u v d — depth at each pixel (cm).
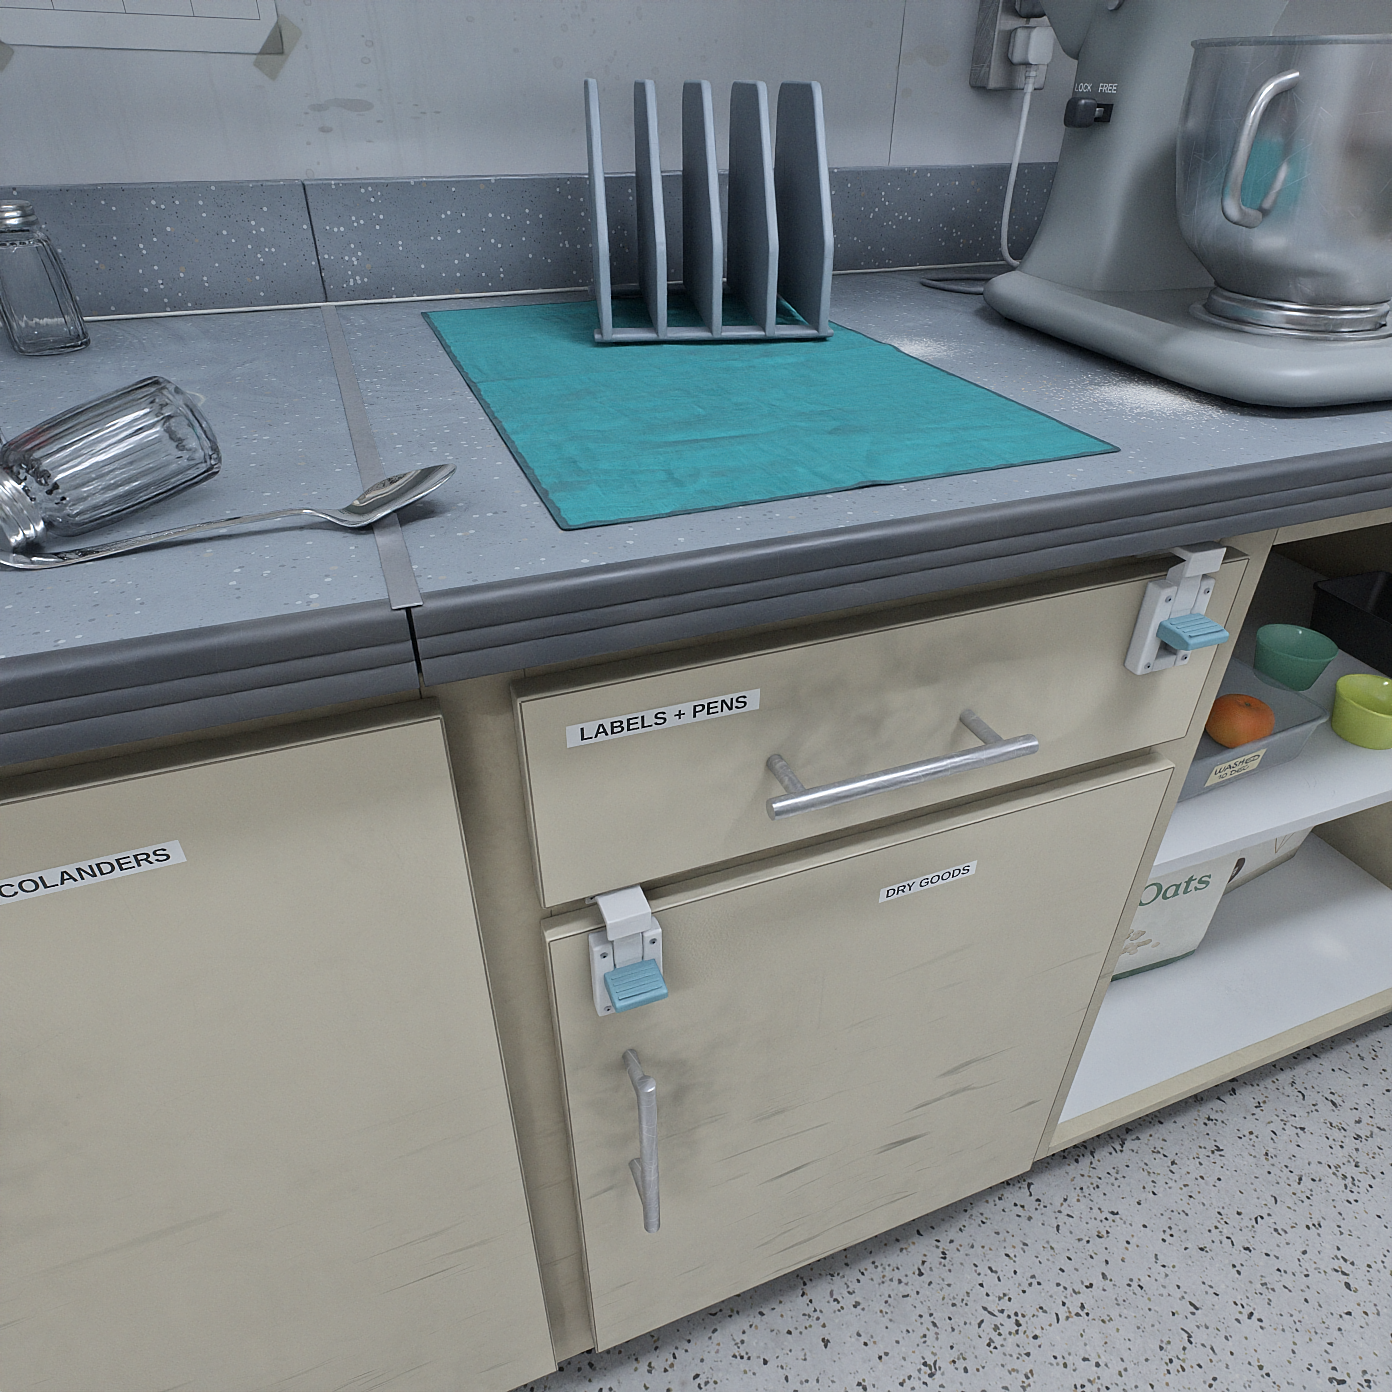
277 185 78.8
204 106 76.3
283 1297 62.1
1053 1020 81.9
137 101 74.7
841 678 51.7
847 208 97.4
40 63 71.5
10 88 71.6
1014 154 97.3
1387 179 53.2
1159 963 120.9
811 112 71.2
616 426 56.0
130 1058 47.3
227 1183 54.6
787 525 44.3
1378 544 125.9
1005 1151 92.6
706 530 43.8
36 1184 49.3
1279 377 57.6
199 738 41.9
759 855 59.6
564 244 89.3
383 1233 62.5
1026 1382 93.7
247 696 36.6
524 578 39.4
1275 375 57.7
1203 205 60.8
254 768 41.5
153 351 70.6
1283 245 57.8
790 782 50.7
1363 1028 129.2
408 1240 63.9
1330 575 133.0
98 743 35.4
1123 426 57.5
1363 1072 123.4
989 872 66.6
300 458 51.4
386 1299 66.6
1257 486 51.6
